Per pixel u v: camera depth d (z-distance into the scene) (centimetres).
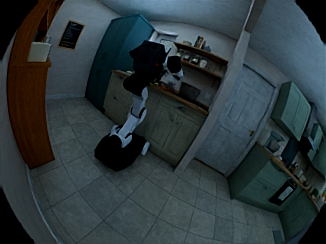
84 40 120.8
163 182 108.0
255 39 77.8
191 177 133.8
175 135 127.2
